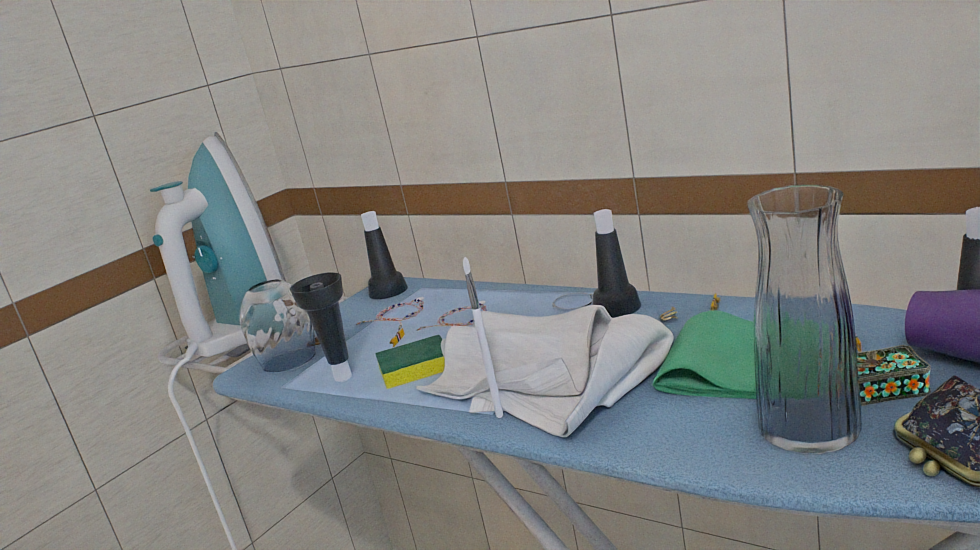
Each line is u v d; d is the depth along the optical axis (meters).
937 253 0.876
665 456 0.695
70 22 1.127
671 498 1.229
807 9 0.851
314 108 1.322
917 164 0.852
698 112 0.962
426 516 1.608
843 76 0.858
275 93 1.360
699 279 1.052
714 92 0.942
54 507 1.147
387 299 1.195
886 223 0.893
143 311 1.238
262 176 1.401
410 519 1.643
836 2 0.833
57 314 1.134
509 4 1.046
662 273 1.079
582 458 0.720
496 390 0.800
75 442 1.166
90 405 1.180
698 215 1.016
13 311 1.088
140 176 1.222
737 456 0.675
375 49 1.201
